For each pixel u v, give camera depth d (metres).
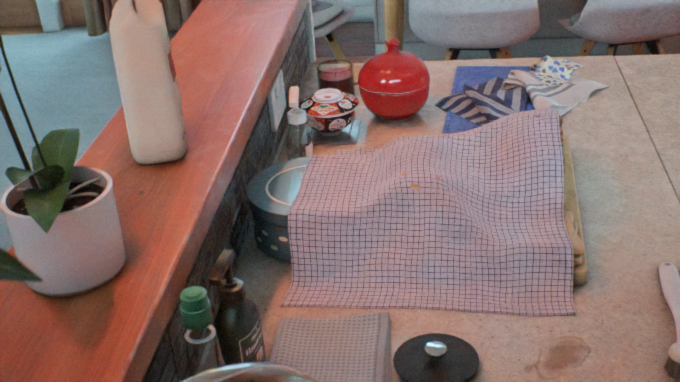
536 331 1.167
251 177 1.461
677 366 1.057
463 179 1.351
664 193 1.452
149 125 1.136
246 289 1.296
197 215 1.047
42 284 0.907
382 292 1.264
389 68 1.705
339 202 1.321
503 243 1.262
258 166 1.516
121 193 1.105
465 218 1.278
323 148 1.684
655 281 1.245
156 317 0.892
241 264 1.355
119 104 4.339
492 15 3.229
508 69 1.953
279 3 1.753
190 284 1.115
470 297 1.239
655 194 1.451
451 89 1.889
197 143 1.216
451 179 1.329
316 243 1.301
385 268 1.279
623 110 1.739
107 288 0.924
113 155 1.202
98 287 0.925
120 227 0.946
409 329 1.189
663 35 3.299
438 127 1.730
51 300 0.912
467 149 1.422
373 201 1.303
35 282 0.911
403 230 1.295
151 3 1.140
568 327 1.170
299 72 1.937
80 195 0.909
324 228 1.298
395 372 1.116
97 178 0.934
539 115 1.433
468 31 3.292
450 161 1.388
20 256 0.904
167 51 1.115
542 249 1.242
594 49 4.381
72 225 0.878
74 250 0.890
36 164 0.944
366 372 1.108
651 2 3.166
